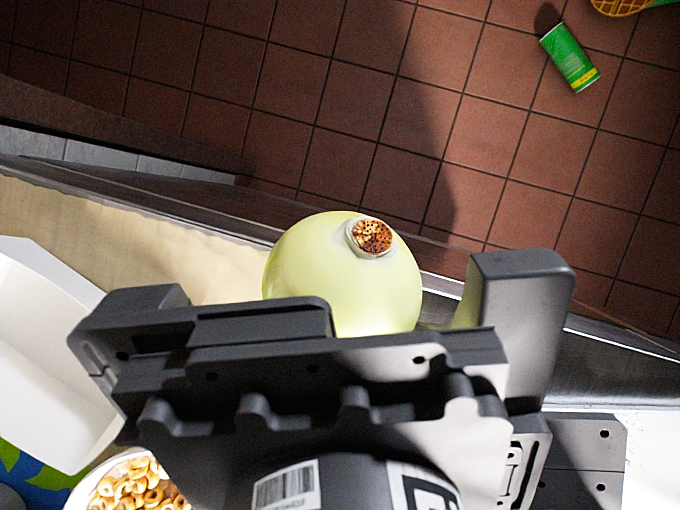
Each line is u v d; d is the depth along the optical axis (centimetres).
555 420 25.7
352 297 15.0
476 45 107.9
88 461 25.5
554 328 9.0
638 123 106.9
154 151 63.7
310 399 7.7
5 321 30.0
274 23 111.4
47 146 45.0
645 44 104.2
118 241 28.5
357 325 15.2
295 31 111.2
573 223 111.7
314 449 7.7
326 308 8.2
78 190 28.4
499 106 109.2
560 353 27.0
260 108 114.8
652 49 104.2
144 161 64.1
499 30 106.7
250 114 115.4
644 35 104.0
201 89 115.4
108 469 25.5
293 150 115.6
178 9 113.0
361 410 7.0
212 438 7.5
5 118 39.2
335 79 111.9
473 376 7.2
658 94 105.6
